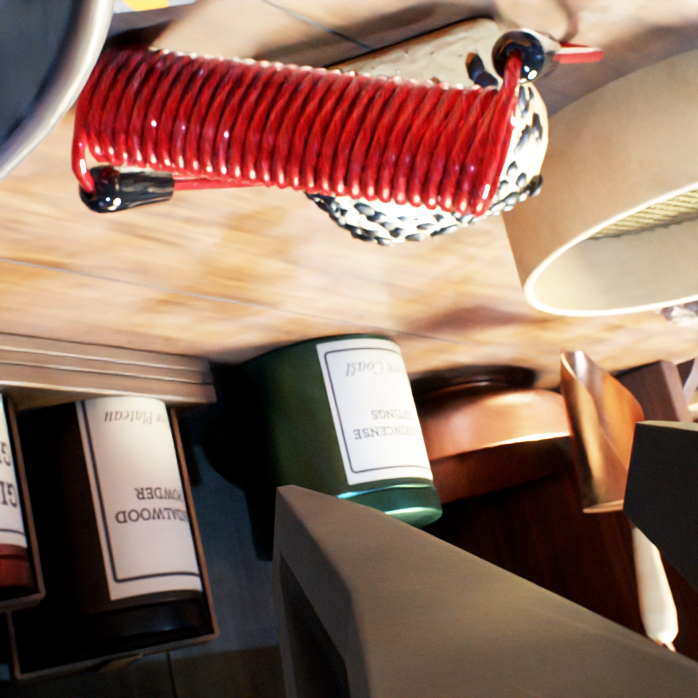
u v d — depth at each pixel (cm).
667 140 52.7
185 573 69.0
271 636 92.3
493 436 88.0
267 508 75.9
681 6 49.5
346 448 74.9
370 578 9.4
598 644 7.7
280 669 91.9
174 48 44.1
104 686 79.8
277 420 75.9
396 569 9.6
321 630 12.1
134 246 58.5
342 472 74.5
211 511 91.8
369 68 46.8
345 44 46.4
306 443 75.1
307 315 72.4
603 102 54.2
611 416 83.6
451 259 69.3
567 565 103.0
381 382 77.1
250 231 59.8
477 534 107.4
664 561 99.0
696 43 52.6
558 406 91.7
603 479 77.7
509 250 70.0
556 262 65.2
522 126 48.0
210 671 86.8
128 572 66.9
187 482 72.9
